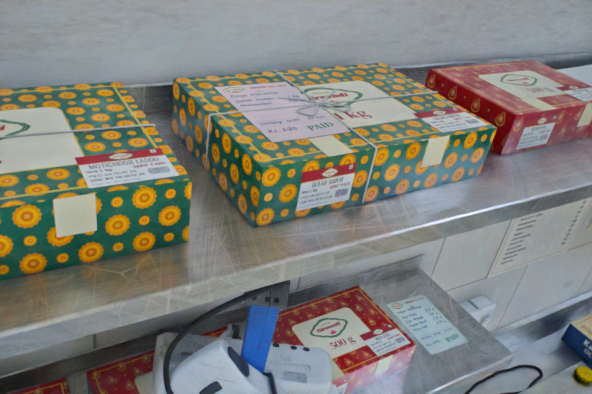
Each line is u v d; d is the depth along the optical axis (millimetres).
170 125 557
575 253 1308
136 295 355
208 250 402
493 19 758
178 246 401
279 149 429
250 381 527
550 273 1298
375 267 932
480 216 503
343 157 440
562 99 635
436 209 492
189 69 576
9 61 488
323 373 623
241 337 805
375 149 454
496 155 601
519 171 576
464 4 717
